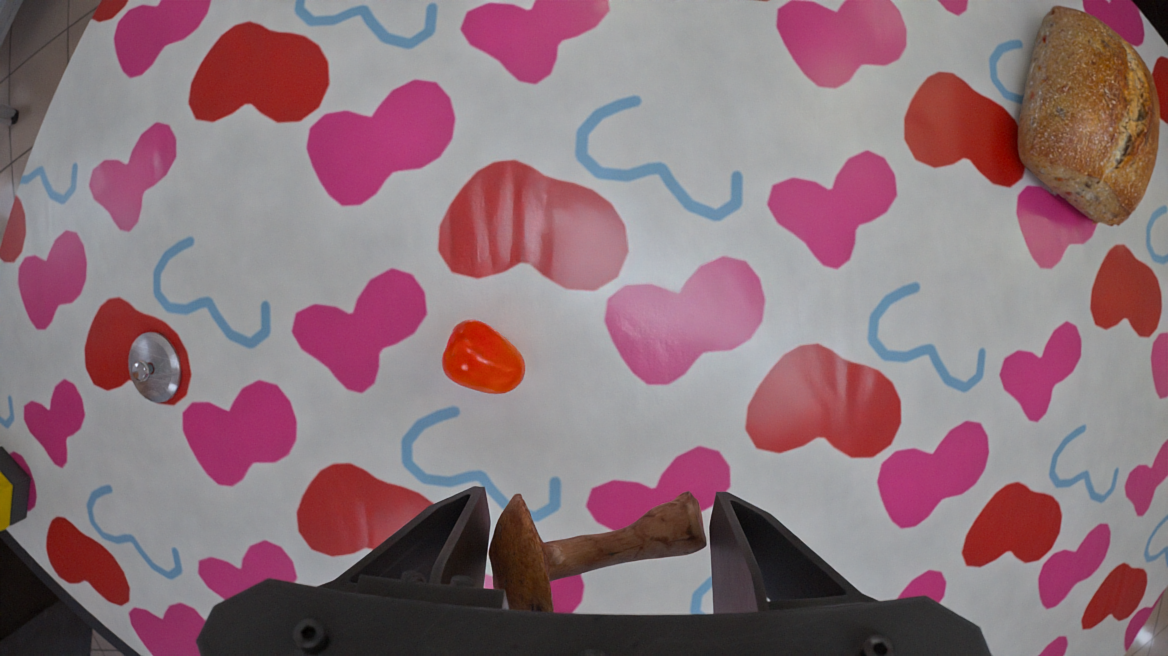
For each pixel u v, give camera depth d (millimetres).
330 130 435
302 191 439
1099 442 471
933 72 435
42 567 475
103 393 453
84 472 460
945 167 443
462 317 450
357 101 433
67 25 1067
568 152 439
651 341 454
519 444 461
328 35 426
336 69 430
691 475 465
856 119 439
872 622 67
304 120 433
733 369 457
